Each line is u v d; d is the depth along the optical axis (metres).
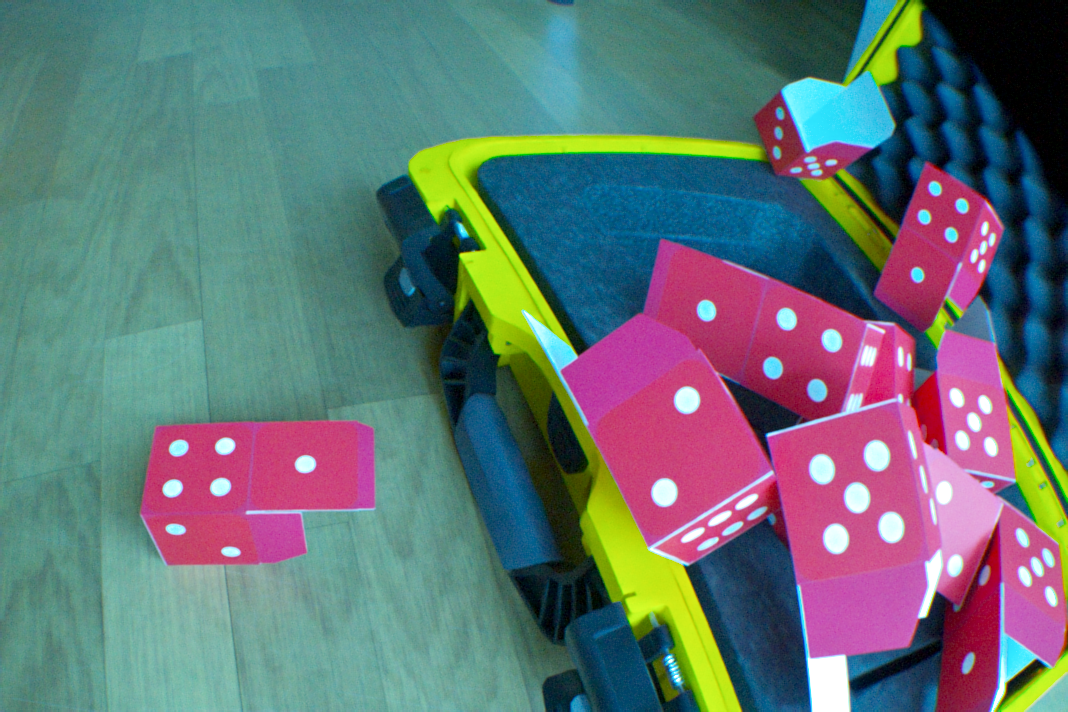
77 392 0.439
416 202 0.336
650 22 0.755
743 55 0.729
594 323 0.324
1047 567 0.202
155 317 0.465
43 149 0.592
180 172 0.548
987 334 0.254
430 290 0.365
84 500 0.402
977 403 0.249
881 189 0.374
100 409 0.431
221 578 0.378
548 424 0.342
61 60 0.712
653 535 0.232
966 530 0.222
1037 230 0.249
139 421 0.425
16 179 0.569
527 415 0.419
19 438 0.425
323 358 0.442
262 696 0.350
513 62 0.647
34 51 0.745
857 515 0.188
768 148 0.395
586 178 0.382
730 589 0.262
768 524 0.274
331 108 0.591
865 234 0.372
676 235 0.415
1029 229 0.252
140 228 0.513
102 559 0.385
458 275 0.358
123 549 0.387
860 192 0.382
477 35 0.685
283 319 0.459
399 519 0.390
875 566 0.185
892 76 0.326
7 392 0.443
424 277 0.356
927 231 0.294
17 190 0.559
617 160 0.394
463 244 0.354
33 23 0.819
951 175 0.302
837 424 0.190
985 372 0.248
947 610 0.248
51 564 0.384
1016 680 0.254
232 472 0.345
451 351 0.388
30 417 0.432
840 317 0.237
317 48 0.666
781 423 0.382
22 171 0.576
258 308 0.464
